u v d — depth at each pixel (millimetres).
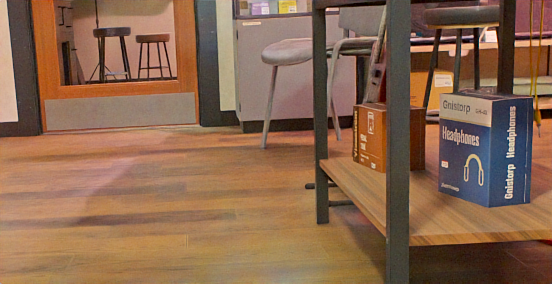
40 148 4413
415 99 4555
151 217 2680
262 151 3926
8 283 2047
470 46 4420
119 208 2838
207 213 2696
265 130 3965
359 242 2257
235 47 4599
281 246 2257
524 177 1740
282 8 4545
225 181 3227
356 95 4935
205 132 4723
